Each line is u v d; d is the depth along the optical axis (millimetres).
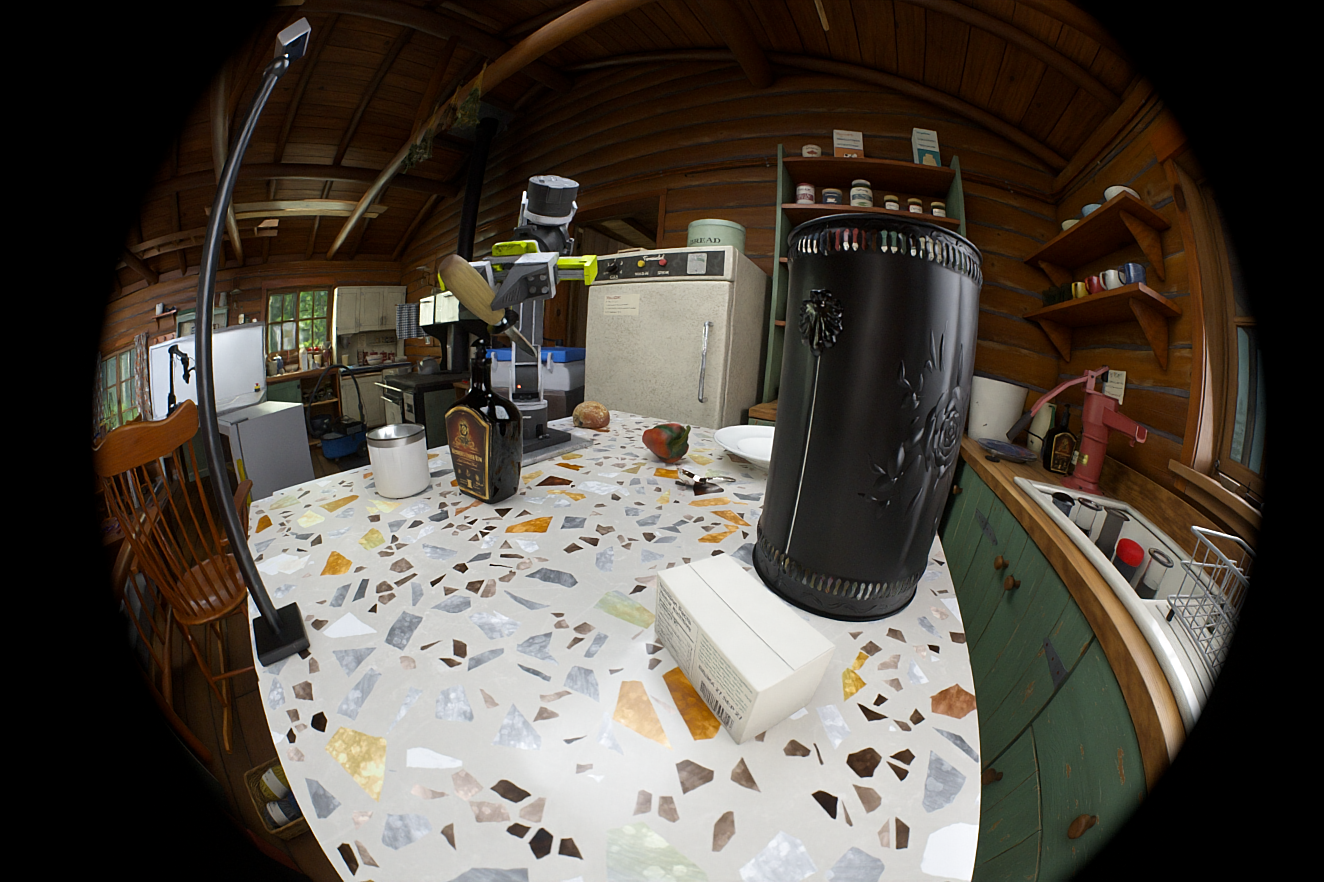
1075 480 587
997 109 696
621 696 209
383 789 85
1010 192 923
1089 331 726
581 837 103
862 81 1094
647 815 123
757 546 387
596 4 535
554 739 165
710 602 230
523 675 212
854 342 251
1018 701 293
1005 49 340
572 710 191
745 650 187
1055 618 297
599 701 202
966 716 158
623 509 497
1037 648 312
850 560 279
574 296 2677
